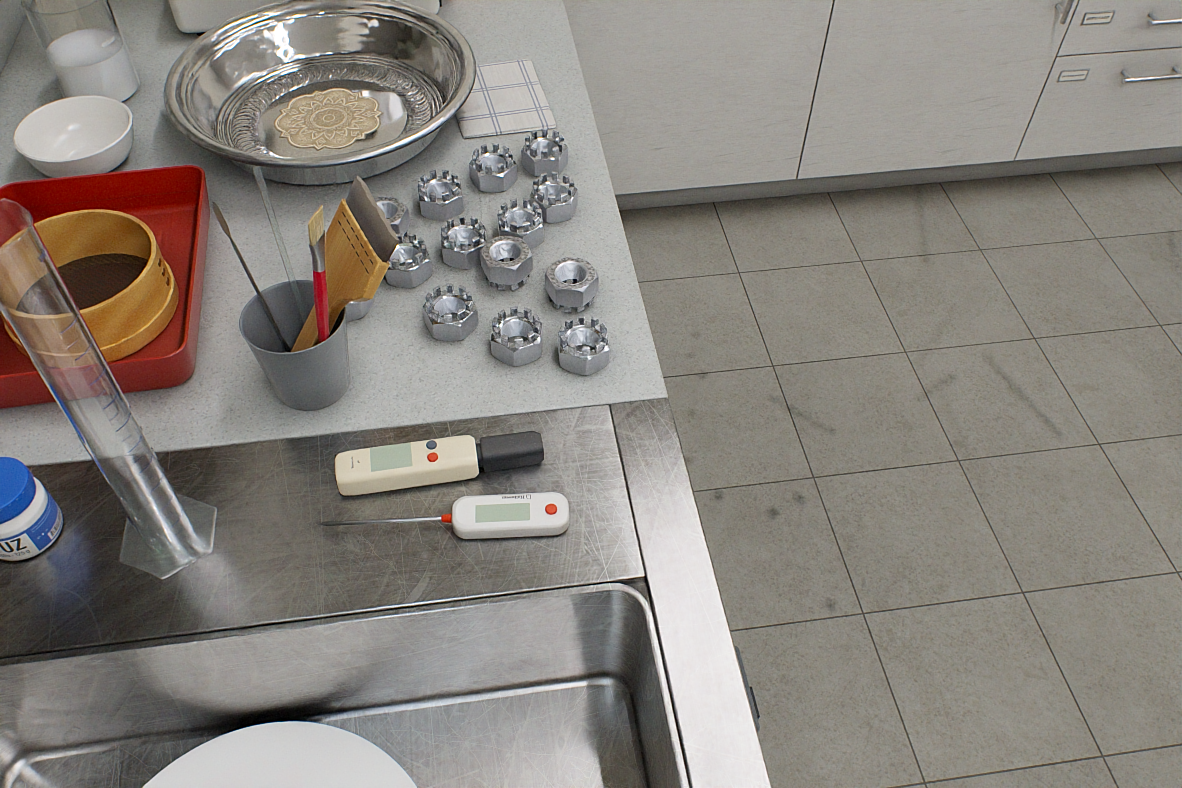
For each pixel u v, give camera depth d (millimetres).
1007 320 2241
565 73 1249
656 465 851
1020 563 1829
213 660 768
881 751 1600
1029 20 2164
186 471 843
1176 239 2427
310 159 1019
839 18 2093
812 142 2329
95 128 1138
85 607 759
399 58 1247
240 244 1033
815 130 2304
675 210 2486
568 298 954
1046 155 2464
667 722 706
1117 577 1811
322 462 851
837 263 2361
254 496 827
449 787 821
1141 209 2501
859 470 1965
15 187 1020
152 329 928
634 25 2038
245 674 790
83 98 1122
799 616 1756
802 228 2444
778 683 1674
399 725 855
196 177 1045
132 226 961
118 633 746
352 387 906
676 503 826
